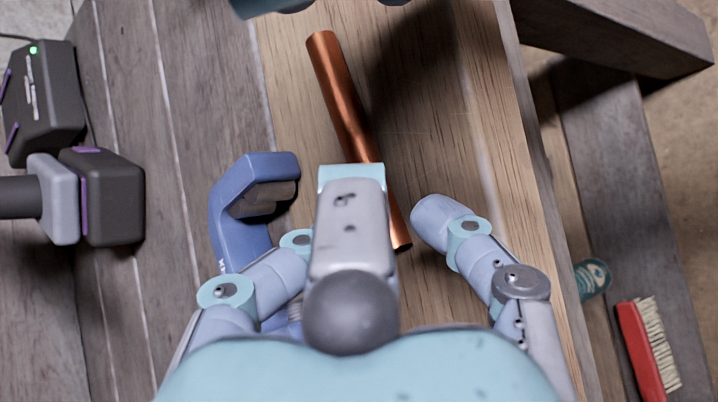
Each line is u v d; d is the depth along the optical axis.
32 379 0.626
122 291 0.528
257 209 0.284
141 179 0.444
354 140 0.224
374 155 0.224
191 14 0.358
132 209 0.443
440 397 0.061
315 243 0.086
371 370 0.065
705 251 0.912
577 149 0.887
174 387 0.066
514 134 0.213
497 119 0.206
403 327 0.232
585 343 0.345
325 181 0.108
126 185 0.435
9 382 0.609
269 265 0.137
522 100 0.353
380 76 0.229
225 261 0.285
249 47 0.306
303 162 0.277
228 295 0.125
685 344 0.788
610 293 0.867
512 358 0.067
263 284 0.132
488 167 0.195
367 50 0.233
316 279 0.079
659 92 0.944
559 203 0.920
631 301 0.791
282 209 0.296
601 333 0.884
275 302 0.133
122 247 0.515
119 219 0.437
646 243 0.818
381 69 0.228
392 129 0.226
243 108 0.318
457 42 0.199
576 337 0.338
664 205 0.794
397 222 0.216
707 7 0.876
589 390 0.335
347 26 0.242
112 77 0.492
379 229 0.088
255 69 0.304
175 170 0.402
